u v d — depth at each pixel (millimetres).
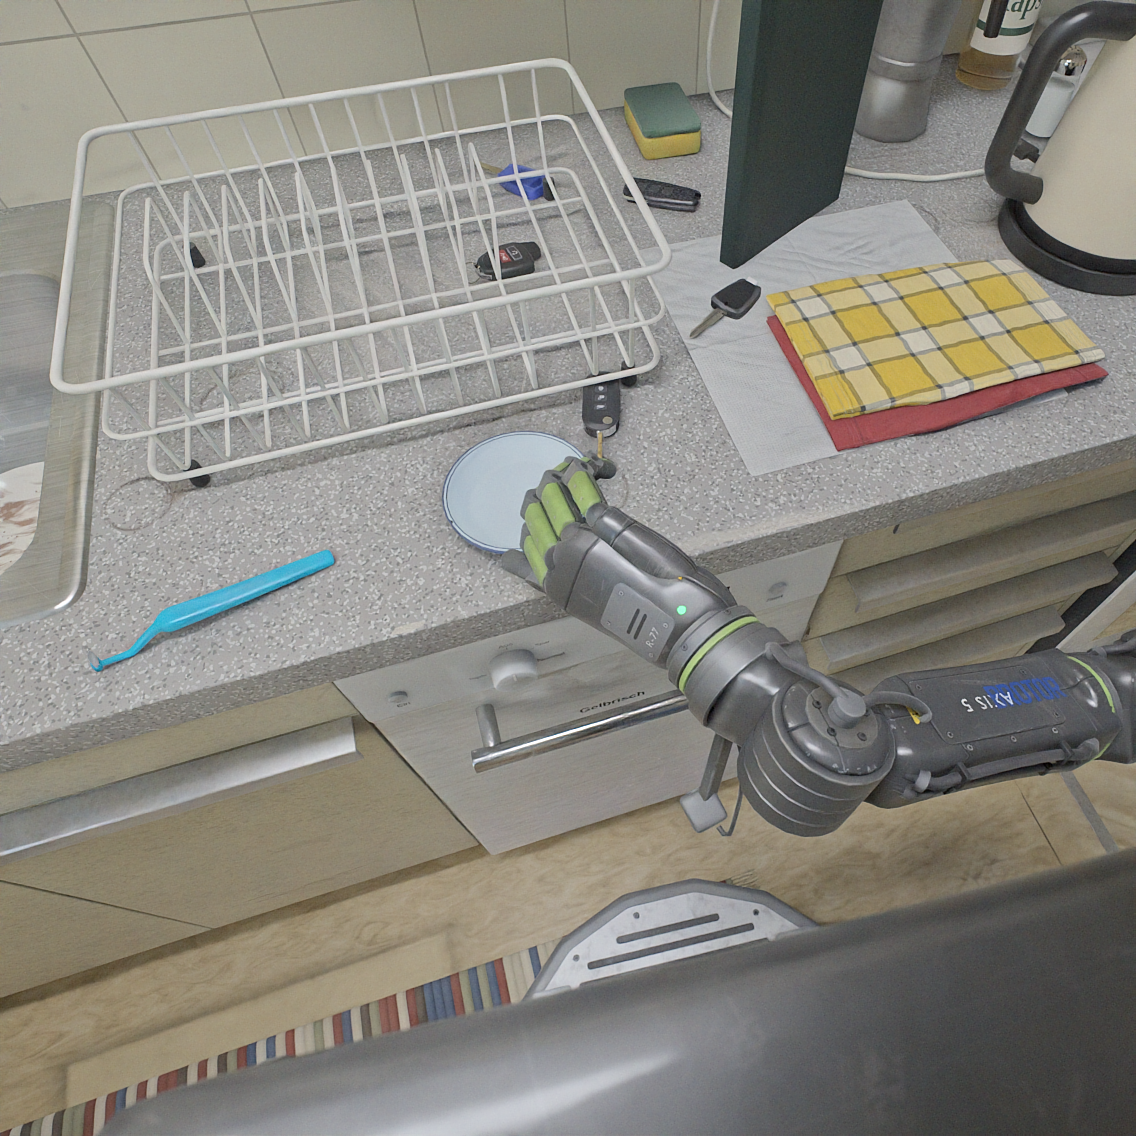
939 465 609
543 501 459
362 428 625
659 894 1049
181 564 556
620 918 1032
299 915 1264
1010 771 422
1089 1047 121
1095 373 644
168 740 626
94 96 723
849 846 1328
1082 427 632
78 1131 1106
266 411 603
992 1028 122
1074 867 140
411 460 608
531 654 657
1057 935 130
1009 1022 123
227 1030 1177
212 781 660
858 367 638
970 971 127
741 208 677
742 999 124
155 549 562
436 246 749
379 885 1289
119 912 930
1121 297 718
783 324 670
